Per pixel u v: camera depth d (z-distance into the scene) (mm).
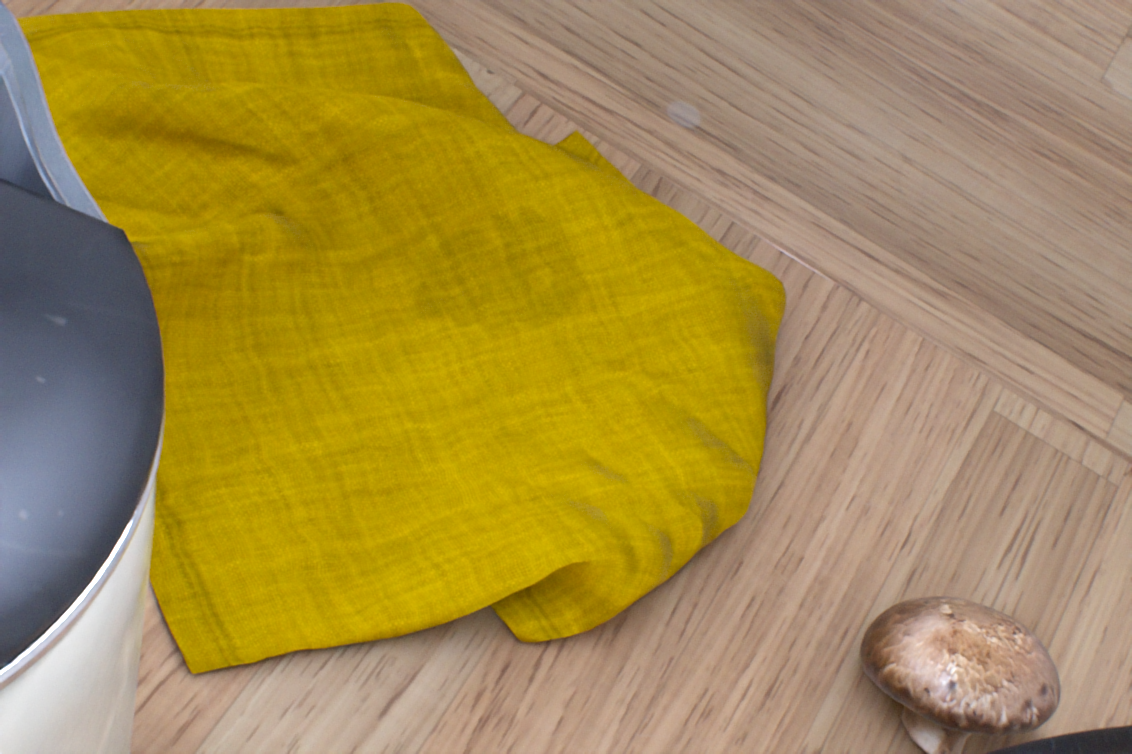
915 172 691
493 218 598
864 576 589
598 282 597
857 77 709
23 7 616
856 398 627
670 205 649
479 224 598
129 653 316
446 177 595
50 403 279
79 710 297
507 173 597
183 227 584
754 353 602
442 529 542
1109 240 700
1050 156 715
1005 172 704
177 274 548
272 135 589
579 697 539
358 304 587
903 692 540
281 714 512
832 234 663
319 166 595
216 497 538
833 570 587
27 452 274
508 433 568
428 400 570
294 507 539
